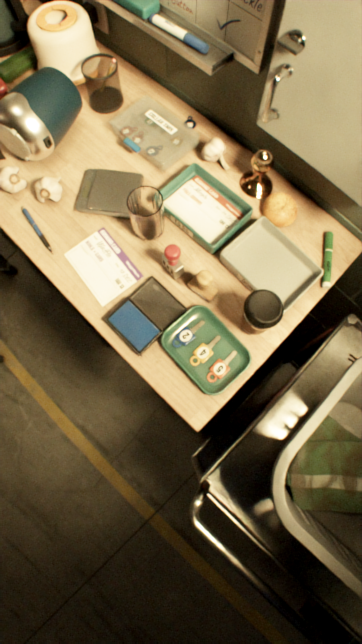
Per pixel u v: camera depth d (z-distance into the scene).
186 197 0.730
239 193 0.747
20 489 1.399
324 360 0.835
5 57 0.846
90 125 0.789
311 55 0.433
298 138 0.558
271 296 0.580
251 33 0.538
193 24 0.600
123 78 0.828
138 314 0.663
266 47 0.541
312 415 0.574
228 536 1.372
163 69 0.782
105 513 1.385
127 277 0.693
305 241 0.723
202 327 0.669
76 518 1.377
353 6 0.354
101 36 0.849
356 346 0.845
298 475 0.741
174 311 0.677
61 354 1.543
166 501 1.402
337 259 0.714
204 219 0.718
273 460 0.777
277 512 0.537
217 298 0.688
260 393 1.368
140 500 1.401
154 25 0.618
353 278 0.844
